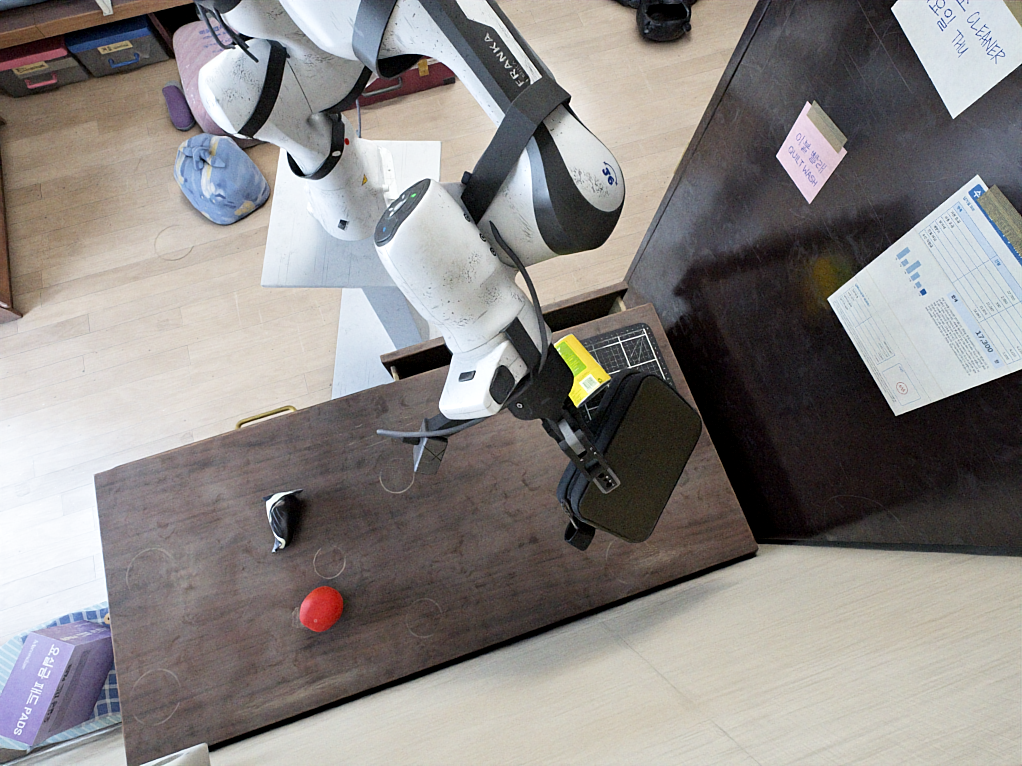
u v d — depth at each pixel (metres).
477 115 2.089
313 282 1.035
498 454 0.907
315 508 0.882
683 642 0.566
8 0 1.844
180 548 0.864
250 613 0.838
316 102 0.754
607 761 0.368
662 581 0.852
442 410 0.483
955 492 0.526
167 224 1.955
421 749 0.512
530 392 0.498
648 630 0.656
